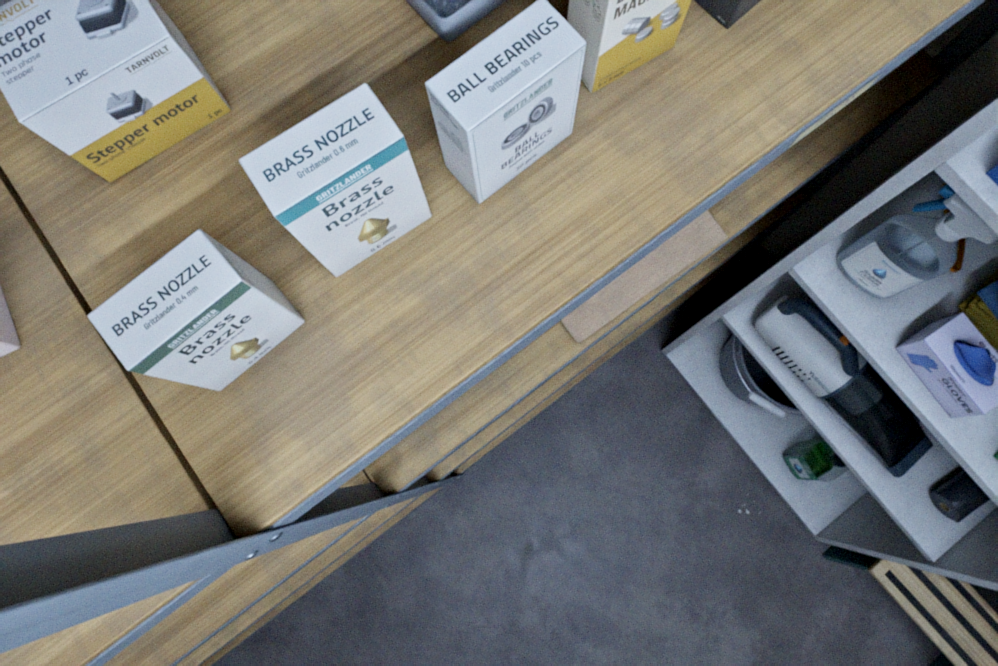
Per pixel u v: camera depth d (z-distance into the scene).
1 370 0.377
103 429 0.369
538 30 0.315
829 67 0.407
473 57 0.313
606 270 0.383
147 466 0.364
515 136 0.346
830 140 0.828
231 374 0.364
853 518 1.523
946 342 0.836
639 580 1.587
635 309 0.789
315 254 0.342
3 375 0.377
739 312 1.242
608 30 0.348
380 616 1.582
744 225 0.806
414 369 0.373
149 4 0.340
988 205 0.586
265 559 0.735
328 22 0.421
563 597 1.583
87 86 0.333
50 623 0.214
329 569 1.493
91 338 0.380
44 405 0.372
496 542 1.612
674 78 0.408
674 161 0.396
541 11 0.317
